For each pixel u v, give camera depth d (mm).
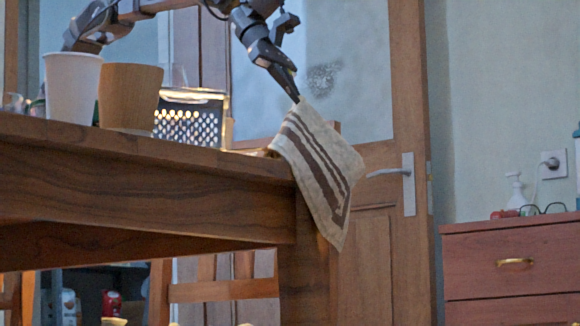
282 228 2354
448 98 4412
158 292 2896
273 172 2268
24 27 5707
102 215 2007
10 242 2834
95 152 1975
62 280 7465
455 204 4360
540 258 3652
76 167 1974
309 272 2368
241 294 2820
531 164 4218
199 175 2193
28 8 5724
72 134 1905
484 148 4319
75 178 1971
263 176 2257
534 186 4205
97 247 2687
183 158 2090
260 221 2308
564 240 3616
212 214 2209
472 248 3775
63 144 1901
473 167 4335
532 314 3649
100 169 2014
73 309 6959
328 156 2346
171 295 2902
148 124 2076
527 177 4222
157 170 2114
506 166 4268
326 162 2338
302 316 2365
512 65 4288
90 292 7628
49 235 2768
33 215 1897
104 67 2066
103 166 2020
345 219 2420
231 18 2484
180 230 2143
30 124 1843
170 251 2577
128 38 7952
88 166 1994
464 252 3788
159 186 2114
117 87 2056
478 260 3760
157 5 2595
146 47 7862
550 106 4199
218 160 2157
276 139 2335
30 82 5688
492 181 4291
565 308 3595
